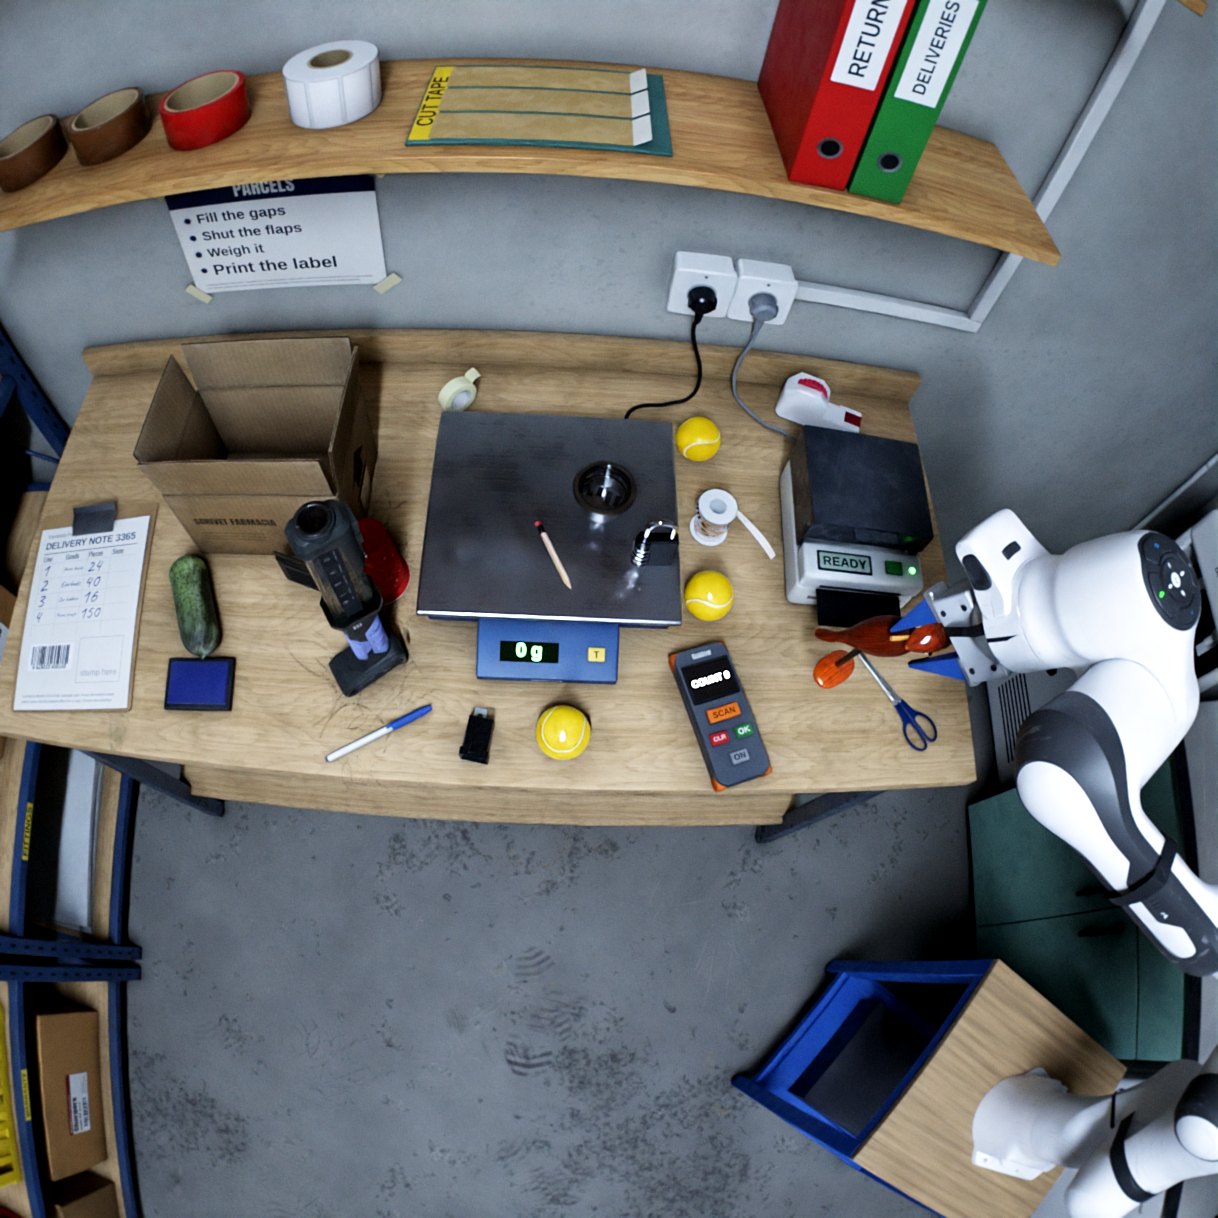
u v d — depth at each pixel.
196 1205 1.214
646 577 0.959
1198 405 1.127
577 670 0.935
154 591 0.941
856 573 0.948
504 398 1.116
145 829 1.602
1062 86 0.625
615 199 0.877
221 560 0.970
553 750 0.870
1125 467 1.347
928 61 0.472
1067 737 0.426
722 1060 1.537
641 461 1.027
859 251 0.934
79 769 1.469
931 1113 0.878
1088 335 1.019
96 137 0.543
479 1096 1.455
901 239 0.905
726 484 1.092
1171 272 0.853
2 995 0.926
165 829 1.610
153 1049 1.378
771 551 1.020
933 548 1.088
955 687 1.000
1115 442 1.273
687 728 0.944
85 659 0.885
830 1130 0.974
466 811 1.515
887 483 0.959
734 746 0.909
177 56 0.602
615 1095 1.485
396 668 0.937
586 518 0.984
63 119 0.623
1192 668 0.430
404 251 0.946
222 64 0.630
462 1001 1.545
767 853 1.749
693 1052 1.541
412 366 1.127
